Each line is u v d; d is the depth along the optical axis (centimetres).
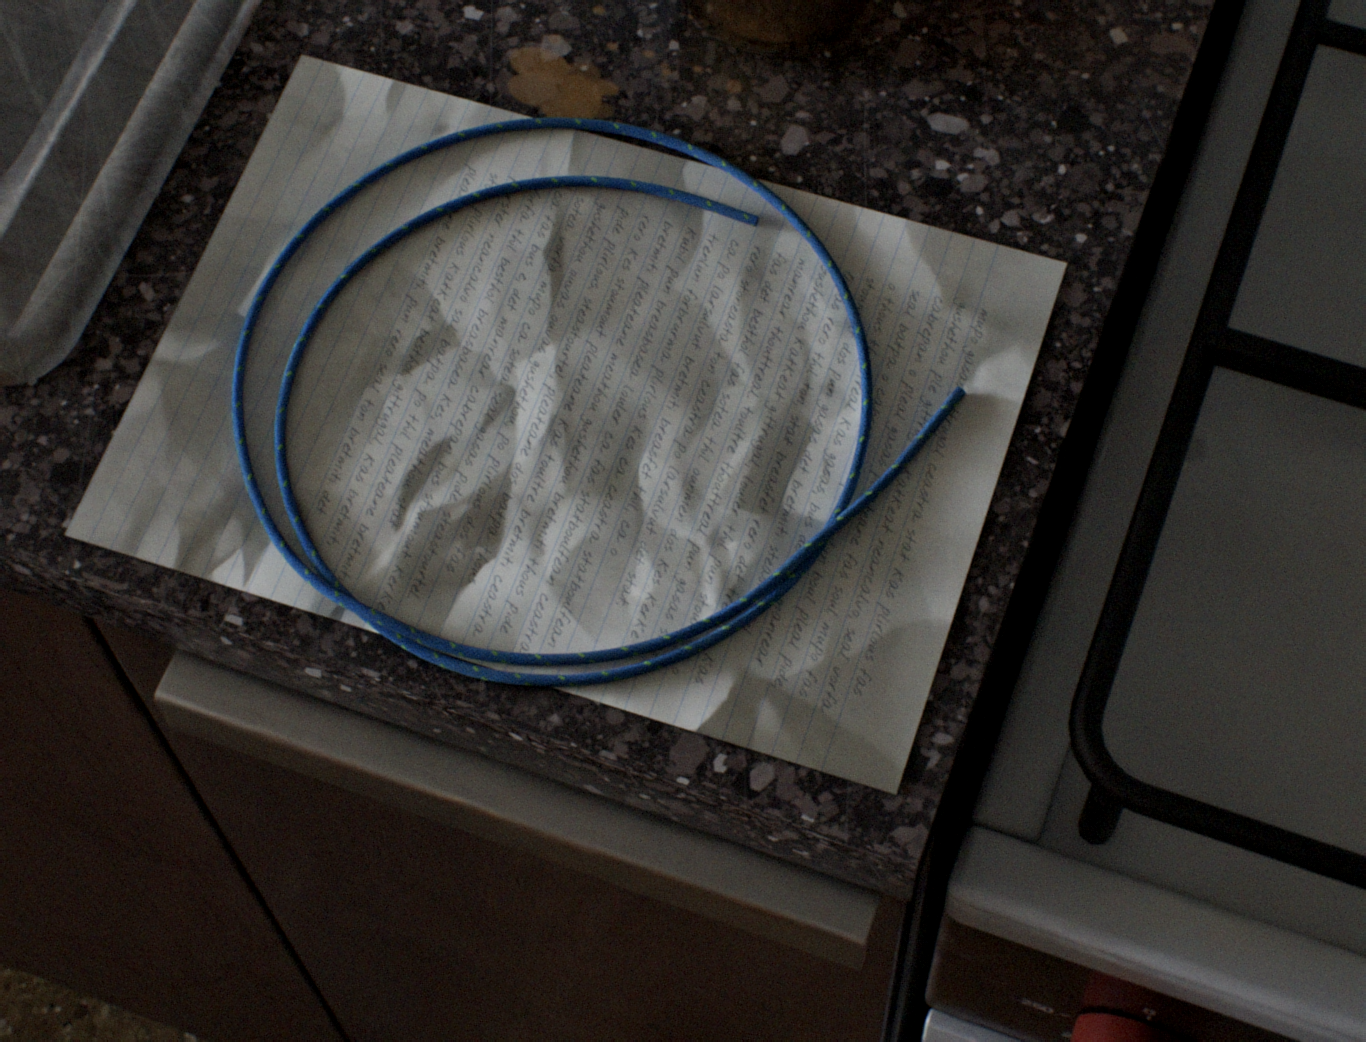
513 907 90.9
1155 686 70.9
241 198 73.5
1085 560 71.9
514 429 69.9
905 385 70.2
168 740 87.8
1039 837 69.1
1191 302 75.6
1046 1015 76.0
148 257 72.8
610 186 73.1
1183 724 70.4
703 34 75.7
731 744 65.7
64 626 80.0
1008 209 72.7
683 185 73.3
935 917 94.4
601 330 71.2
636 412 70.0
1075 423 78.3
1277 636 71.5
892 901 74.0
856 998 84.9
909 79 74.8
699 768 65.5
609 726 66.1
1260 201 73.5
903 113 74.3
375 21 76.3
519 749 67.3
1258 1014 67.4
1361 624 71.6
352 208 73.3
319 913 103.3
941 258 72.0
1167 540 72.9
